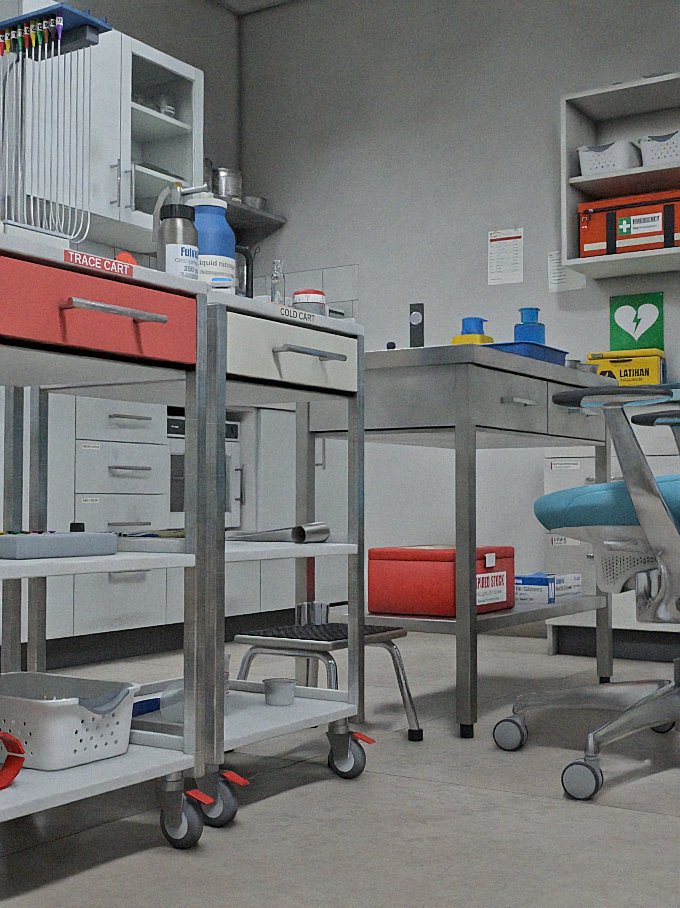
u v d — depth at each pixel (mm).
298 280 5132
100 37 4154
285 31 5218
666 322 4248
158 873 1630
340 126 5042
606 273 4286
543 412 2926
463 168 4715
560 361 3050
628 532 2170
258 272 5251
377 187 4930
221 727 1853
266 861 1684
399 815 1932
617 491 2124
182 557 1742
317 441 4730
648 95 4117
